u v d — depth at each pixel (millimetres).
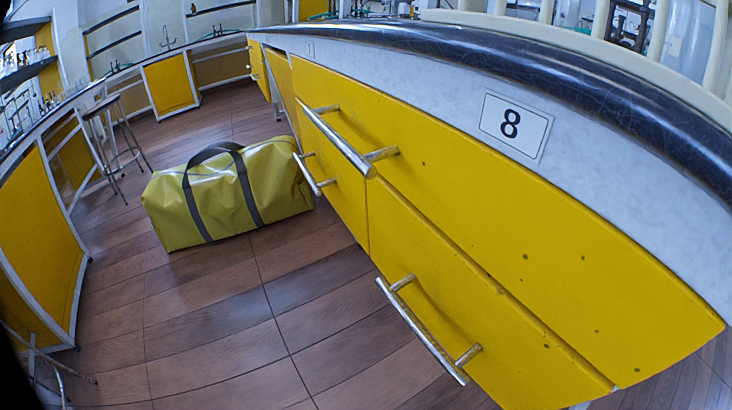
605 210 86
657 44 58
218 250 880
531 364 150
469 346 224
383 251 337
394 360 619
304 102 448
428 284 256
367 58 210
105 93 882
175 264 773
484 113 128
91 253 635
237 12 2507
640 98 52
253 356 567
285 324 680
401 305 241
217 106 2368
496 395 207
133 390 287
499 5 119
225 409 397
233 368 516
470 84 130
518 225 135
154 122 2106
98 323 395
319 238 999
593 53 80
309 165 577
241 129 1842
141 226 891
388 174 251
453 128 158
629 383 73
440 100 155
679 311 53
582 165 91
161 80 1829
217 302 692
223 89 2952
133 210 969
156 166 1356
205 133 1794
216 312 658
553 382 131
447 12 138
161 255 788
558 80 75
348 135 307
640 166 68
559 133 97
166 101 2002
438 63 144
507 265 151
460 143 155
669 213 59
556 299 121
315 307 747
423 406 501
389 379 569
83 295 438
